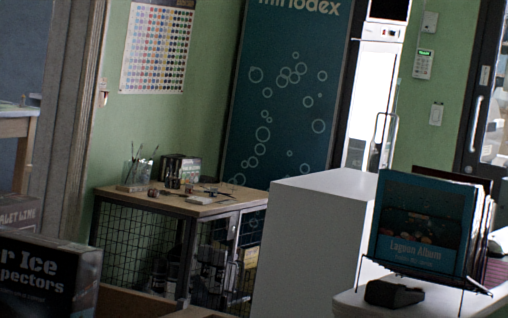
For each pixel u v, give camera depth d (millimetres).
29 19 9482
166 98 6288
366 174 6358
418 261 3524
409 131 8509
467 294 3777
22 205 2133
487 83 8339
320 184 5796
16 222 2125
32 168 5687
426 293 3707
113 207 6027
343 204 5557
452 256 3489
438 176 3701
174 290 5817
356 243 5546
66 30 5577
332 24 6639
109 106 5835
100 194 5803
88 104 5645
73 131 5607
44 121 5649
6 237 1859
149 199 5733
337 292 5585
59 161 5631
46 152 5638
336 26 6632
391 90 7140
